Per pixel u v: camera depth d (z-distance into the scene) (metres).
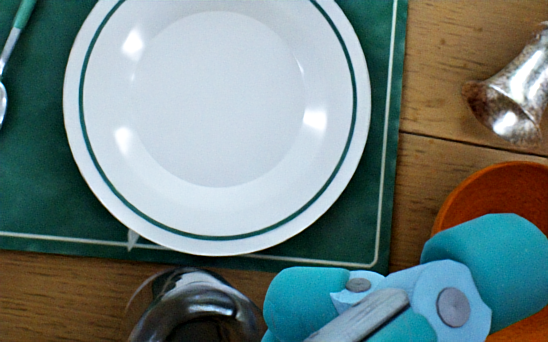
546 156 0.604
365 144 0.571
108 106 0.529
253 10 0.563
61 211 0.525
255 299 0.545
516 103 0.538
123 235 0.530
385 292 0.153
